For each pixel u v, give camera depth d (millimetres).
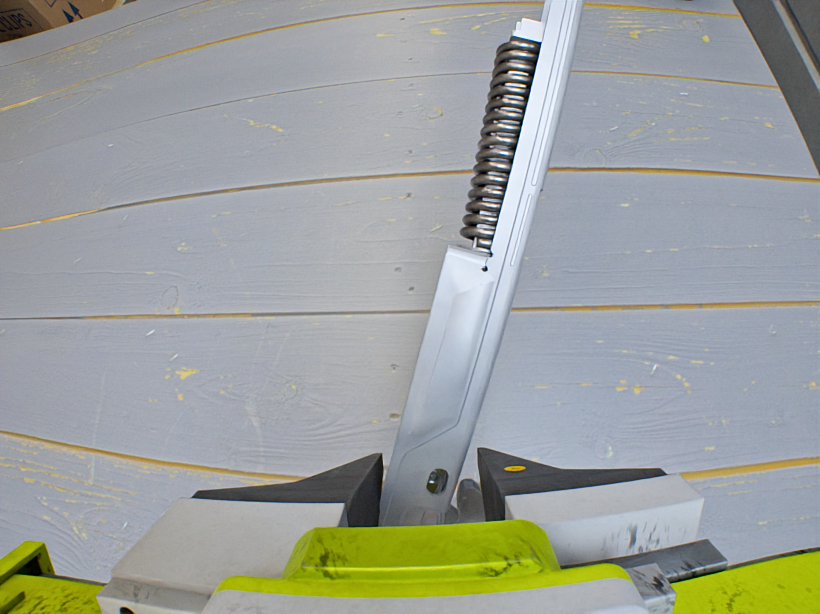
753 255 267
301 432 269
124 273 329
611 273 277
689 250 274
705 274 267
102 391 297
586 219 291
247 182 339
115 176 370
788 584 59
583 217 292
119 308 318
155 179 358
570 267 282
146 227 341
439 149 325
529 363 265
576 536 75
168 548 70
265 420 274
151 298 317
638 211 288
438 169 319
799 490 213
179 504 86
